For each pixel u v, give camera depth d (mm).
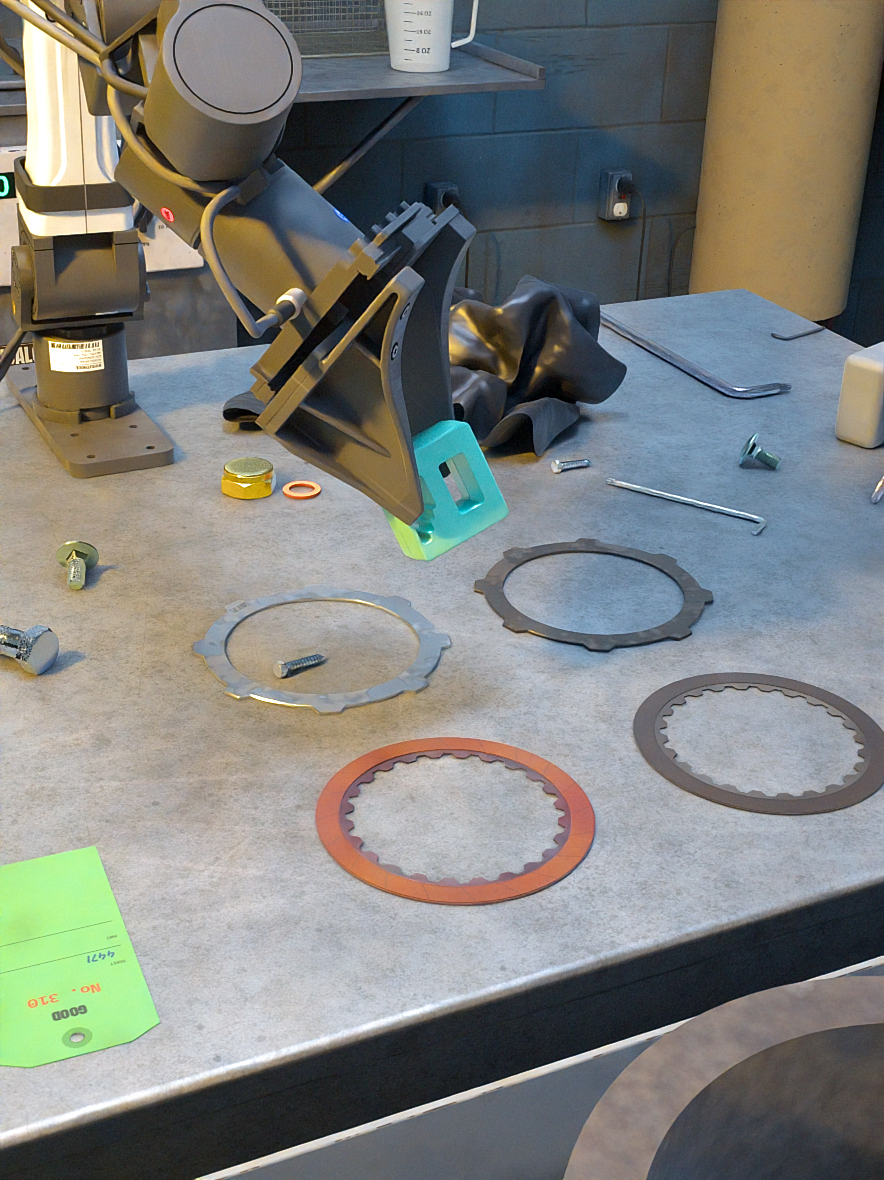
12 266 1042
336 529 970
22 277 1019
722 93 3191
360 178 3183
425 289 746
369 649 841
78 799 713
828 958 691
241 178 682
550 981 620
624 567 936
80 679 805
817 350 1298
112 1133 557
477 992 610
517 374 1112
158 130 659
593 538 970
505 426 1065
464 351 1115
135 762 741
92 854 677
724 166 3232
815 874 681
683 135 3458
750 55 3105
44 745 751
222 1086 569
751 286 3283
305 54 2766
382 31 3024
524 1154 588
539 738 770
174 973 614
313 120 3090
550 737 771
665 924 649
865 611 896
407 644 847
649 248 3547
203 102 627
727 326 1347
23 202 1011
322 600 888
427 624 863
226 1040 583
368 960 624
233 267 709
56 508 985
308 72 2610
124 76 701
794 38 3052
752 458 1090
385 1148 554
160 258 2455
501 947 633
